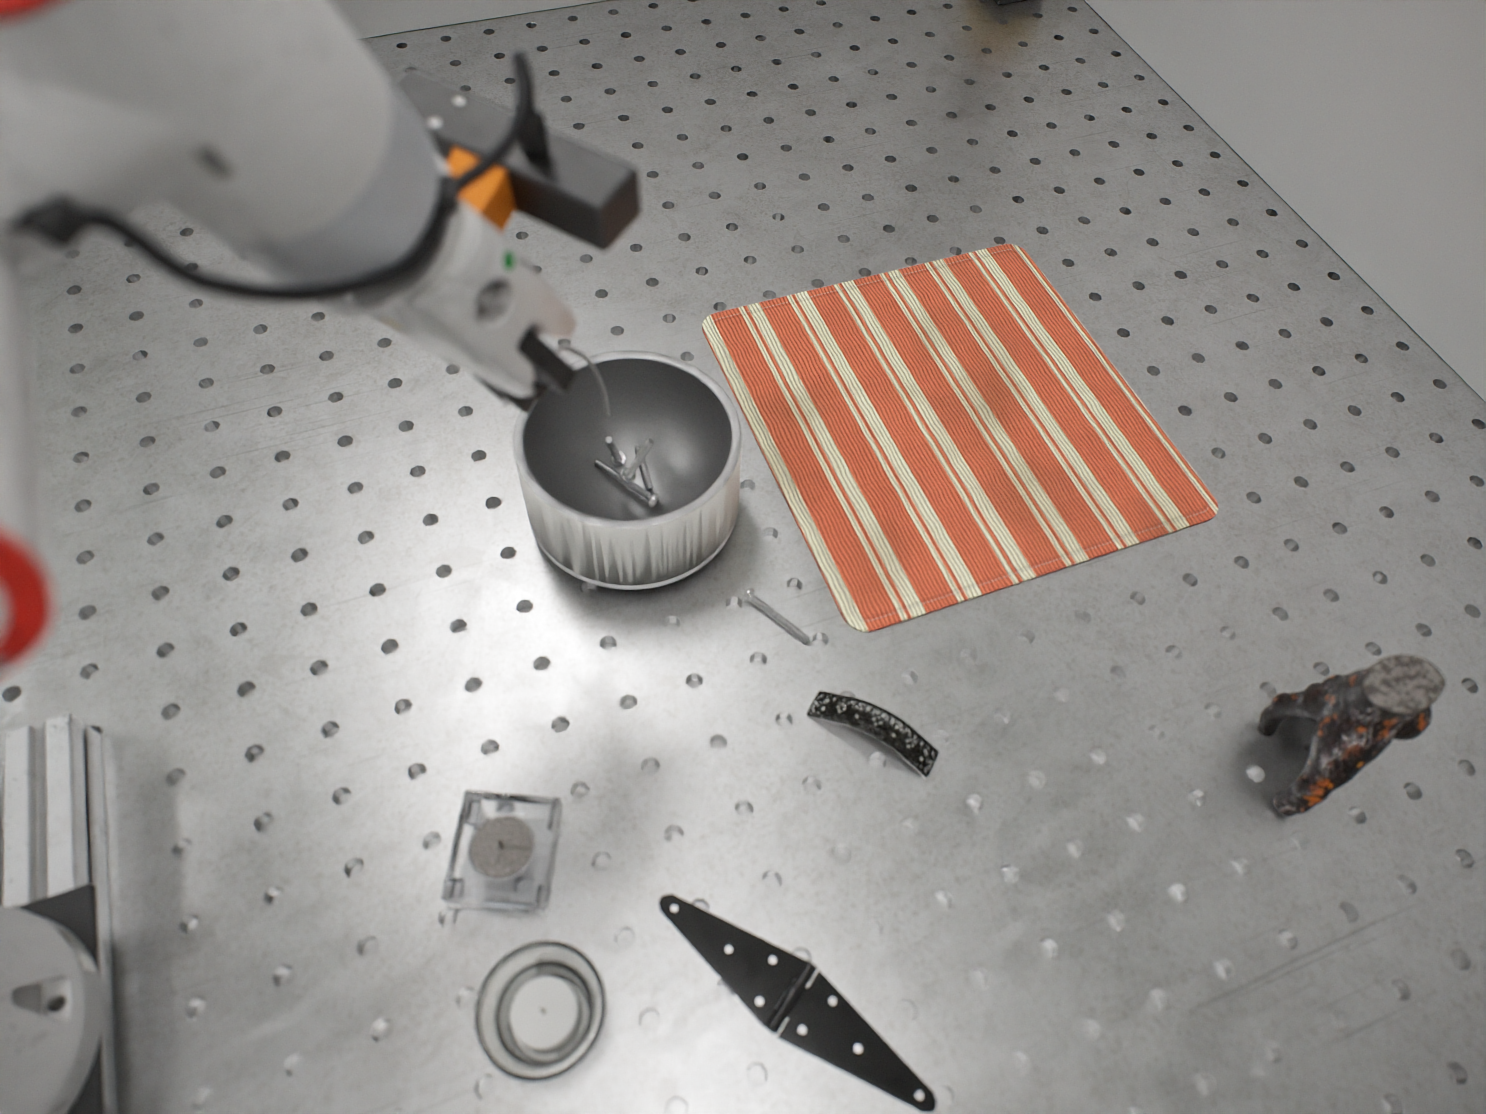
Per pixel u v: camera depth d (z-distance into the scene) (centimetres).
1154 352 90.4
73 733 62.4
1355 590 77.4
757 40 114.4
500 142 36.0
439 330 38.4
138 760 65.5
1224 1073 58.5
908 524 78.4
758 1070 58.5
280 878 61.9
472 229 36.8
